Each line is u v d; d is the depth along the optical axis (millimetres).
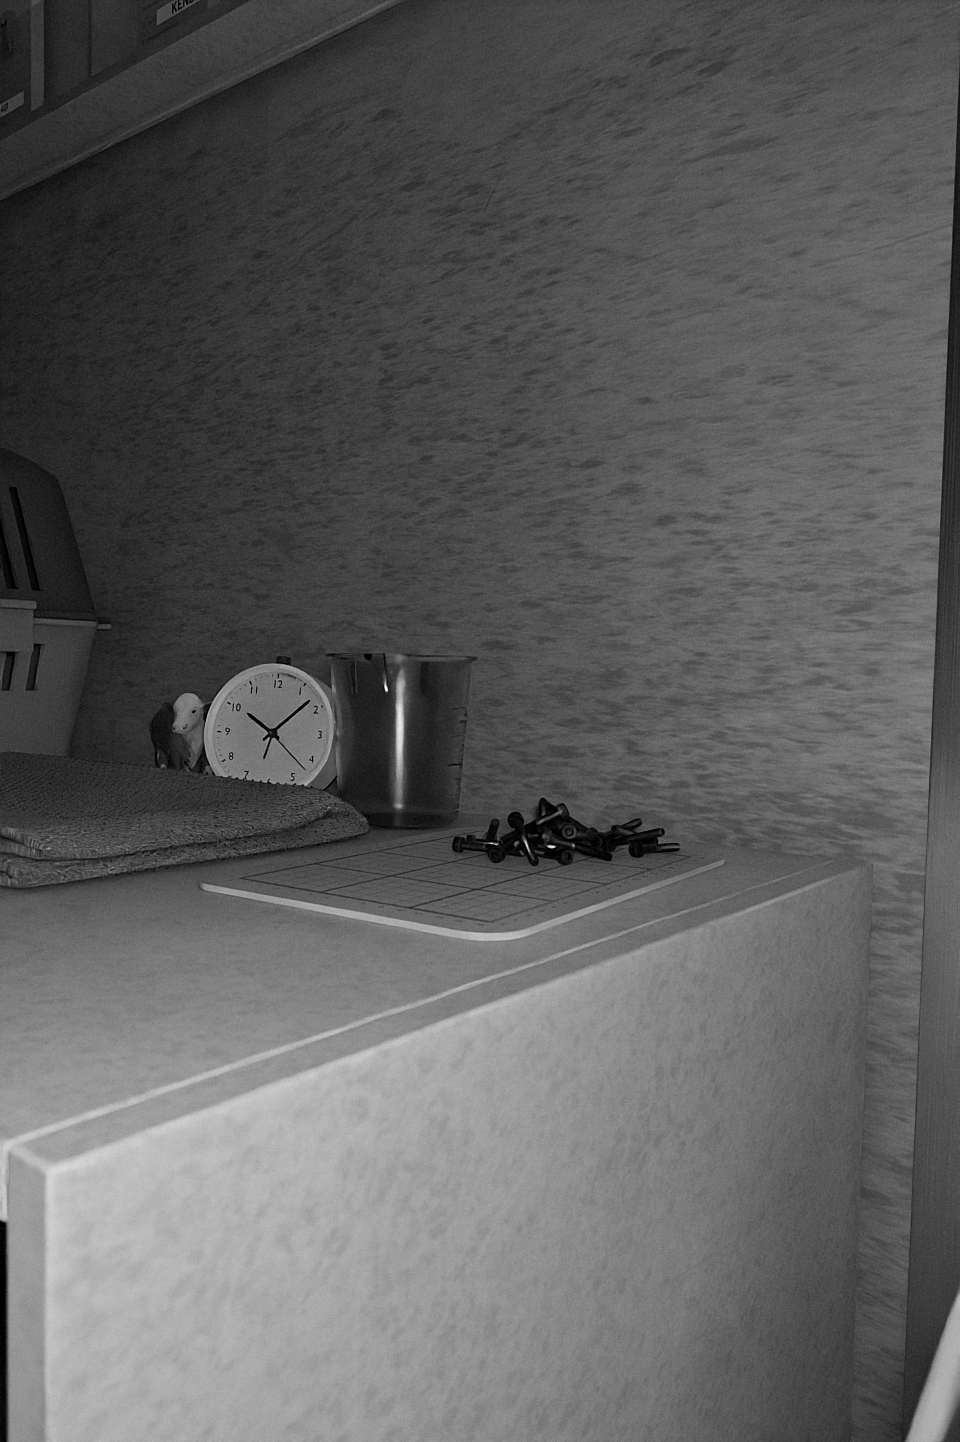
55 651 962
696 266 681
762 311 655
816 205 633
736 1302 490
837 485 630
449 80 800
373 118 848
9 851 498
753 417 661
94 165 1084
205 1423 253
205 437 988
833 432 631
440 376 813
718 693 680
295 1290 274
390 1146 300
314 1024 312
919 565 603
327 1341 284
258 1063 280
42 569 953
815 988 548
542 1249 363
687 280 685
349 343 871
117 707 1085
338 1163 284
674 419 694
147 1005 326
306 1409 279
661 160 694
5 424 1204
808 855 647
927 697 602
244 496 956
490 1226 339
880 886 621
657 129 696
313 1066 279
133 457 1057
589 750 741
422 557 829
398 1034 304
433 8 808
